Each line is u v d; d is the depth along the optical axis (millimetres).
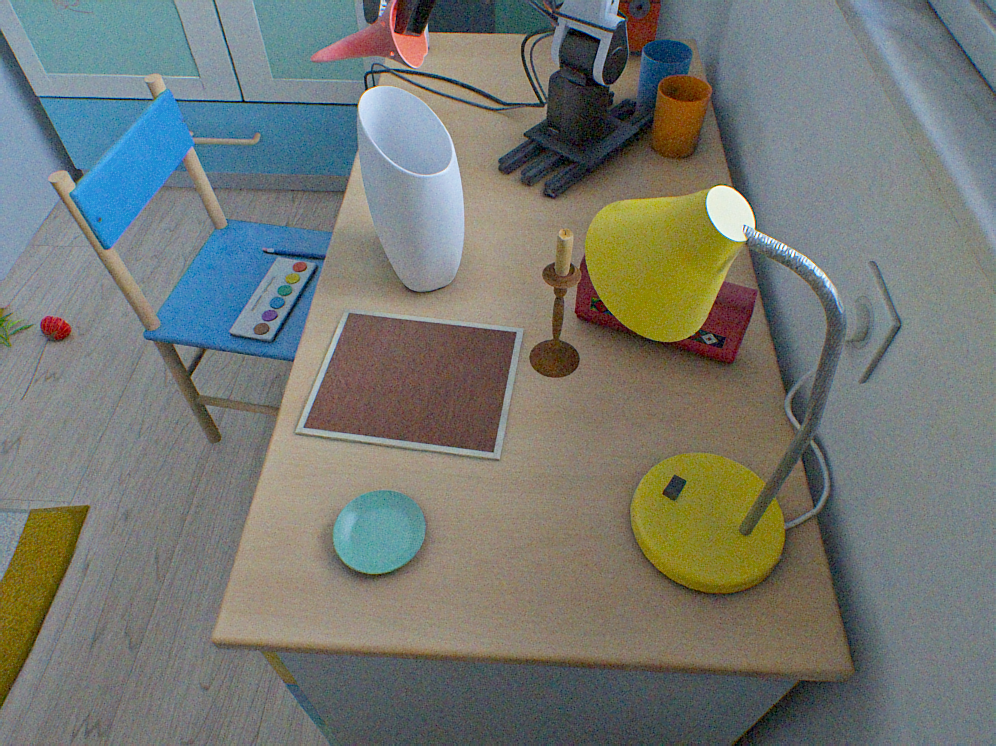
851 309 678
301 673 758
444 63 1303
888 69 622
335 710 865
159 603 1320
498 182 1078
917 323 606
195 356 1422
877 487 663
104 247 1127
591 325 893
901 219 639
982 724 503
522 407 814
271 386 1639
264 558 700
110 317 1778
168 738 1177
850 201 742
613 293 507
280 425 799
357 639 650
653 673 699
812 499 809
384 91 872
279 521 725
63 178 1038
